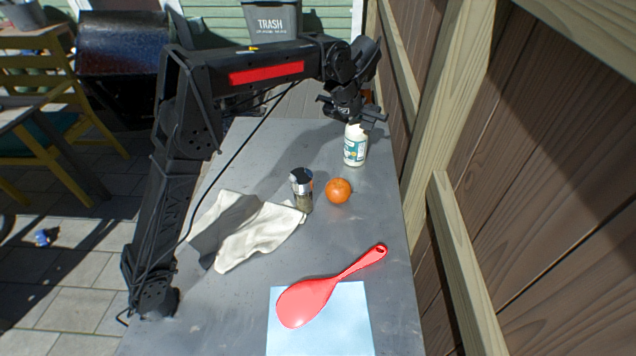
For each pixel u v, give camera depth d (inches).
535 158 16.59
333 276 21.07
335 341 18.54
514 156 18.70
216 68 13.15
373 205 26.65
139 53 68.43
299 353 18.10
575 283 13.53
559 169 14.74
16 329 51.09
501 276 19.55
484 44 21.12
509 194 18.99
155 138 14.57
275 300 20.49
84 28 67.92
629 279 11.05
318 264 22.53
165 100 14.34
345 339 18.61
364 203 26.84
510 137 19.23
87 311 53.05
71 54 122.81
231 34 119.99
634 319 10.81
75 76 64.40
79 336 50.03
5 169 81.84
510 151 19.17
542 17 14.30
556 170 14.94
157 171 14.81
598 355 12.22
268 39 91.30
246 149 32.93
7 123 47.91
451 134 27.07
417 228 38.32
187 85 12.03
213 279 21.83
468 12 19.72
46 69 129.98
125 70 66.40
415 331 18.95
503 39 20.45
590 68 13.12
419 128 28.91
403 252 23.12
